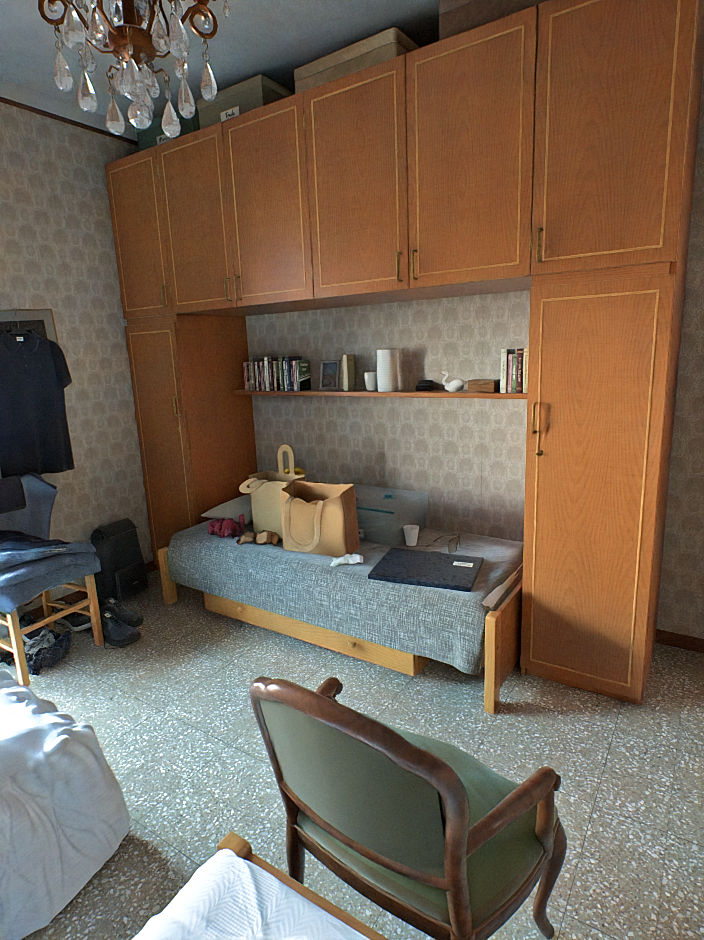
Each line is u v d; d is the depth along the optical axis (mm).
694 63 1749
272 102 2747
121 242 3279
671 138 1736
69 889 1470
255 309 3093
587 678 2234
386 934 1372
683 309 2306
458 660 2189
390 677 2438
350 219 2413
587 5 1788
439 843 960
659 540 2255
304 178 2500
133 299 3322
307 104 2417
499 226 2075
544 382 2097
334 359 3324
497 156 2029
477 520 3016
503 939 1349
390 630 2364
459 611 2198
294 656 2639
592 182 1879
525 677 2396
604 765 1885
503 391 2619
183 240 2995
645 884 1470
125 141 3337
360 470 3381
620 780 1818
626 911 1403
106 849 1559
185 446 3327
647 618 2070
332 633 2561
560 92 1878
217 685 2434
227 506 3341
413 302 2969
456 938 1033
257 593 2788
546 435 2132
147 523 3707
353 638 2496
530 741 2012
